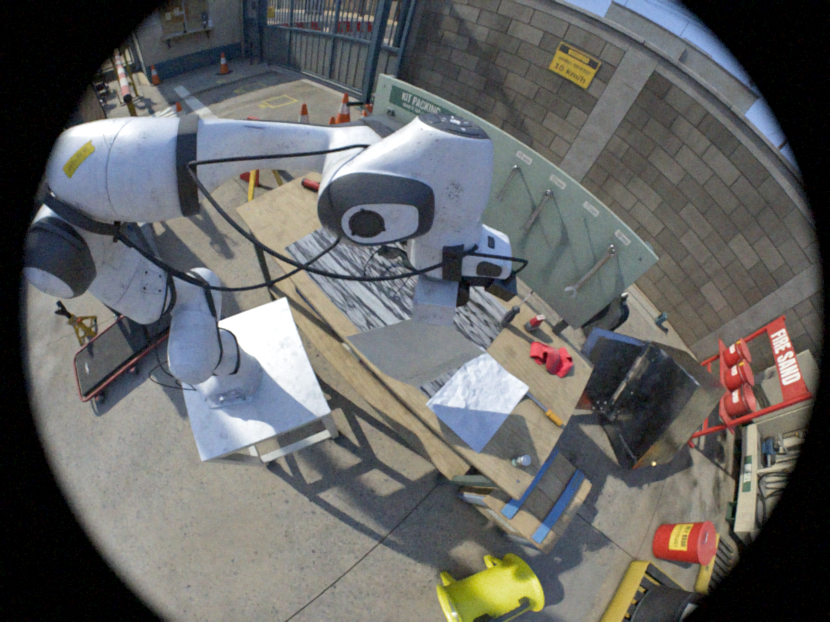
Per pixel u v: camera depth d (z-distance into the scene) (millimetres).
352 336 573
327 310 888
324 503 1206
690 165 1658
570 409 904
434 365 665
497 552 1224
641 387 1497
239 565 887
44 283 133
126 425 1024
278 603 832
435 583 1078
